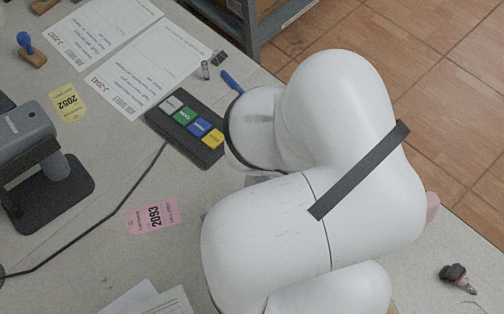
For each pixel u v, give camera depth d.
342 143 0.443
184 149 1.041
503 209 1.929
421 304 0.892
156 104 1.088
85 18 1.238
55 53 1.197
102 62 1.175
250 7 2.024
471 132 2.085
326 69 0.458
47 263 0.968
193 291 0.928
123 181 1.036
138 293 0.923
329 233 0.432
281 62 2.299
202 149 1.031
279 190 0.445
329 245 0.435
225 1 2.235
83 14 1.245
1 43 1.224
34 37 1.225
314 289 0.608
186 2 2.362
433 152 2.055
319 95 0.454
